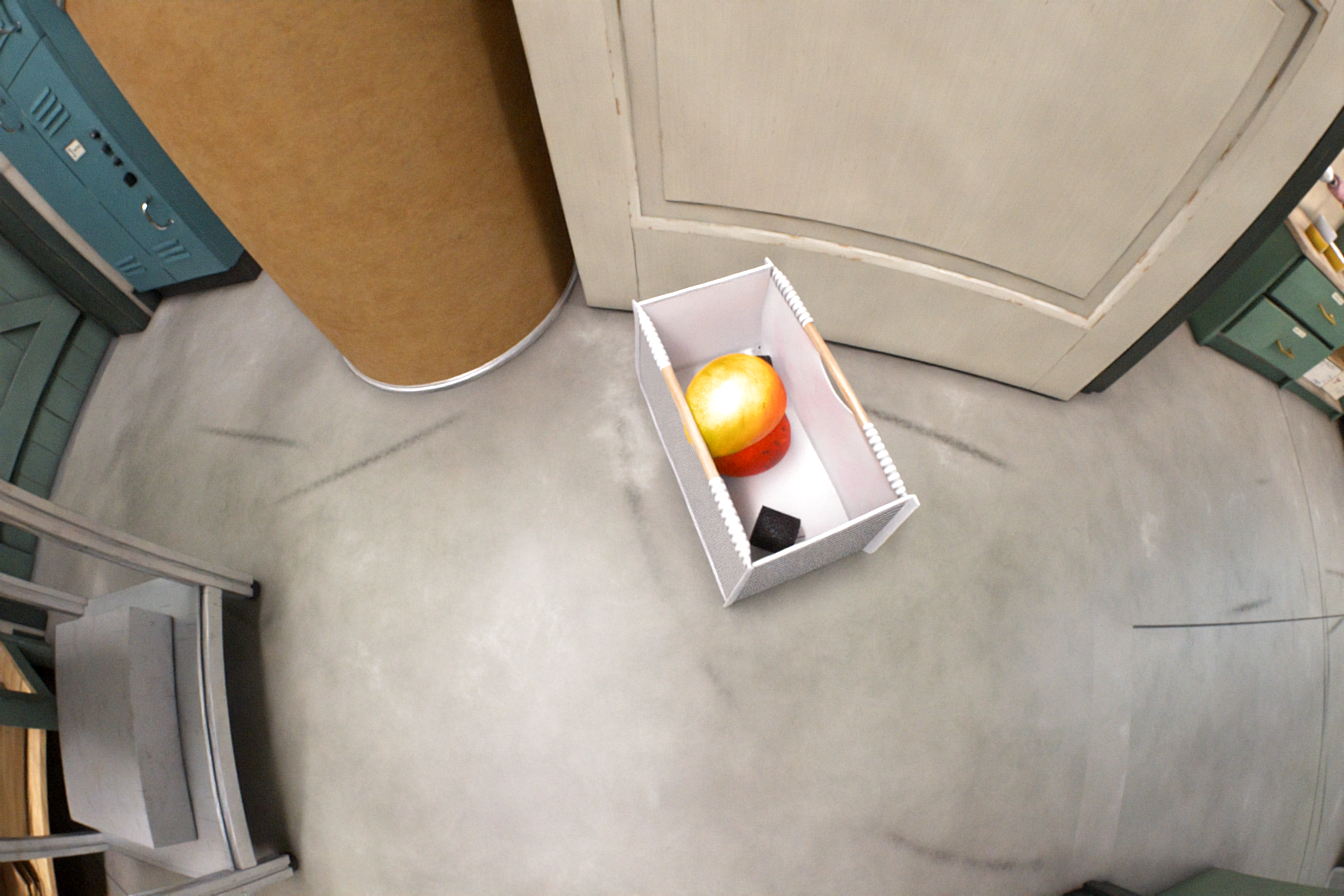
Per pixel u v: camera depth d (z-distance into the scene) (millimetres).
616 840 603
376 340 719
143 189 630
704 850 591
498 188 605
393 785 635
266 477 837
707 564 737
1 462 662
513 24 465
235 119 311
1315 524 614
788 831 593
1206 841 431
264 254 521
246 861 470
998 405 802
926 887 534
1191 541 670
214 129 310
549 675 692
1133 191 366
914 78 377
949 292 654
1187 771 508
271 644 719
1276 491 672
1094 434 770
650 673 687
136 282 957
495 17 421
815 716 650
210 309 1053
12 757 357
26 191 461
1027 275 571
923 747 618
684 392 830
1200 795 479
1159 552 674
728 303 709
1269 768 437
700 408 590
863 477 642
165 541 803
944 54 337
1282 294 516
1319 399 702
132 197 642
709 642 698
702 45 408
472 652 708
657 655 696
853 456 651
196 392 943
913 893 533
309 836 597
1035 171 418
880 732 633
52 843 292
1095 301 558
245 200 416
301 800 620
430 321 712
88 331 973
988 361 767
